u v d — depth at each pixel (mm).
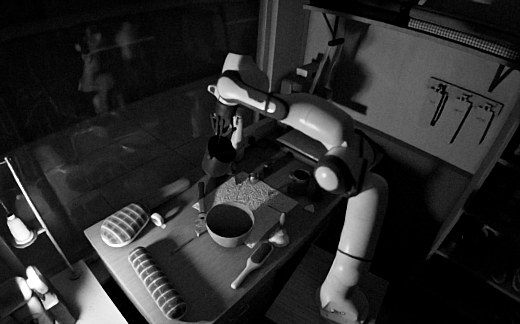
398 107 1537
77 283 1112
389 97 1548
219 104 1030
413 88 1433
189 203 1316
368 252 833
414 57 1358
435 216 1650
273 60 1597
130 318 1731
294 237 1194
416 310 1740
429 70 1335
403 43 1364
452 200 1533
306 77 1573
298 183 1346
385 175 1783
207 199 1341
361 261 832
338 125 730
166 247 1124
